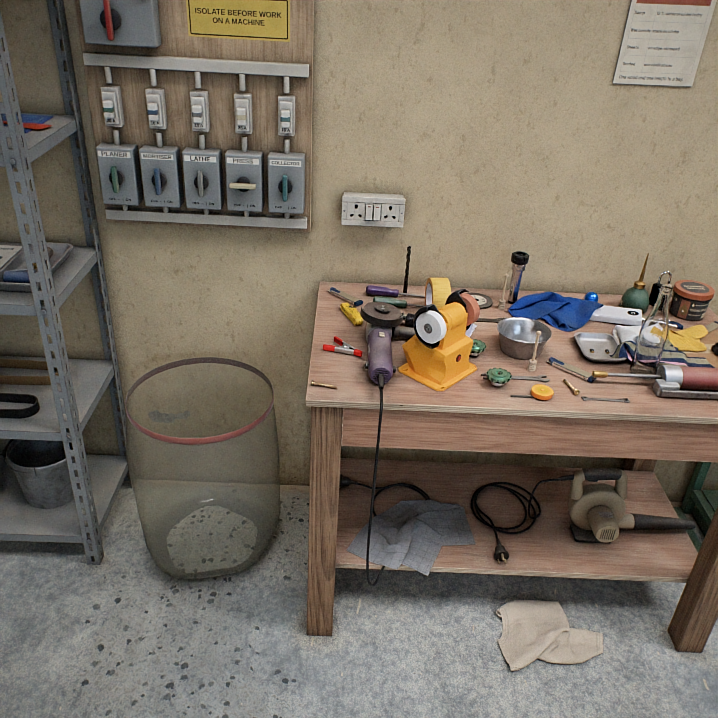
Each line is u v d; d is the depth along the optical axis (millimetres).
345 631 2101
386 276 2199
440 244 2143
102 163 1953
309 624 2056
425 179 2042
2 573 2232
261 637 2071
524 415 1657
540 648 2045
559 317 2008
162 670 1968
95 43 1800
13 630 2058
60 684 1921
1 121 1572
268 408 2049
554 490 2348
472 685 1971
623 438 1702
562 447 1718
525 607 2180
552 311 2044
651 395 1724
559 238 2130
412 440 1712
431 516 2193
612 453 1726
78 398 2156
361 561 2045
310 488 1793
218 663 1993
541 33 1845
